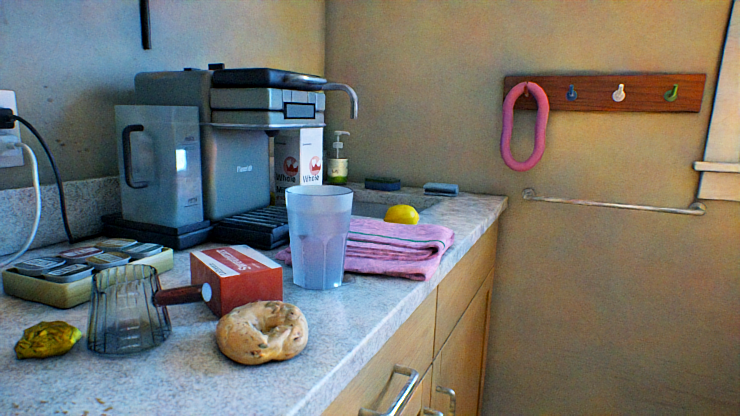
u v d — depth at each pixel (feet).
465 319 3.506
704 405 4.105
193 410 1.178
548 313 4.538
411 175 4.897
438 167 4.759
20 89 2.403
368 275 2.202
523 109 4.269
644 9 3.796
